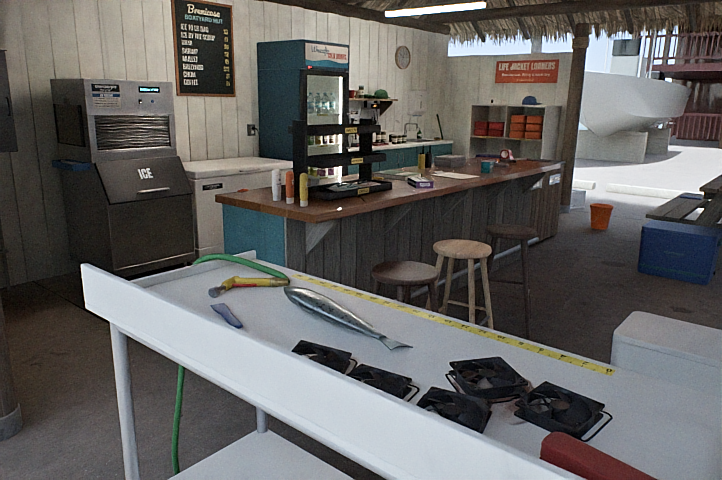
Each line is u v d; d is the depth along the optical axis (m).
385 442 0.879
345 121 5.728
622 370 1.203
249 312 1.486
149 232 4.166
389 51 7.244
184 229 4.395
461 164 4.655
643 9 6.940
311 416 0.987
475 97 8.120
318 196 3.021
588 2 6.806
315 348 1.207
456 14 7.955
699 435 0.972
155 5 4.722
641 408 1.055
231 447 1.956
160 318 1.277
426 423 0.817
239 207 3.049
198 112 5.218
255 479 1.795
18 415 2.449
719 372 2.322
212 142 5.394
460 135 8.390
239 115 5.586
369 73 7.012
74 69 4.311
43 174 4.268
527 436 0.960
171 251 4.338
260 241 2.984
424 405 1.033
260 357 1.054
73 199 4.222
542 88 7.469
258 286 1.690
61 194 4.395
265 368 1.050
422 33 7.735
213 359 1.162
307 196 2.830
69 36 4.244
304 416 1.000
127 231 4.029
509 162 4.969
